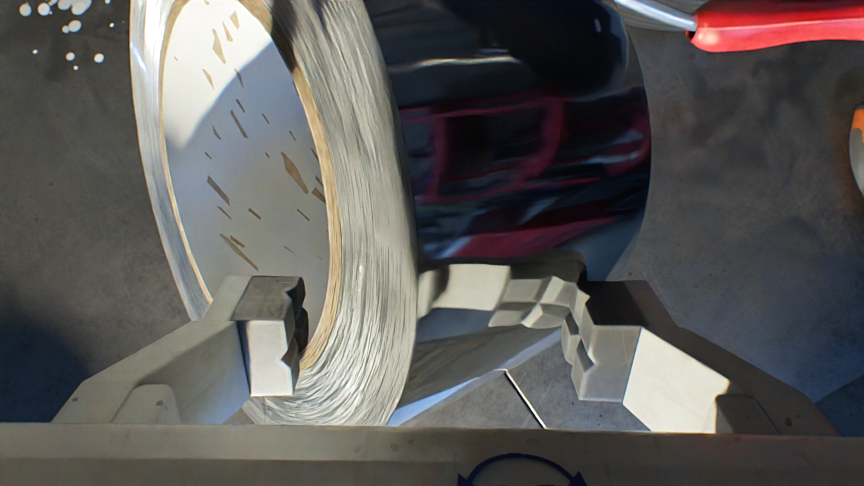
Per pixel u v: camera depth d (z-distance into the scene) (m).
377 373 0.090
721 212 0.353
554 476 0.059
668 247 0.357
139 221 0.386
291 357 0.105
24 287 0.397
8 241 0.396
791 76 0.344
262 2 0.091
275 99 0.158
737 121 0.348
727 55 0.346
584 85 0.098
